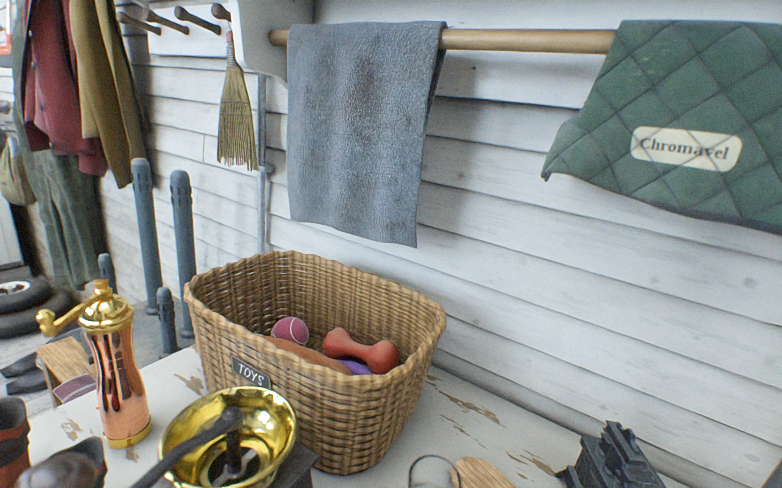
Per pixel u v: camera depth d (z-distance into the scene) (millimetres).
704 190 302
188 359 592
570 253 503
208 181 921
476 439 515
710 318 438
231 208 898
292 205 605
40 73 929
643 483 387
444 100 549
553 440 531
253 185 832
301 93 522
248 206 865
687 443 480
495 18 461
